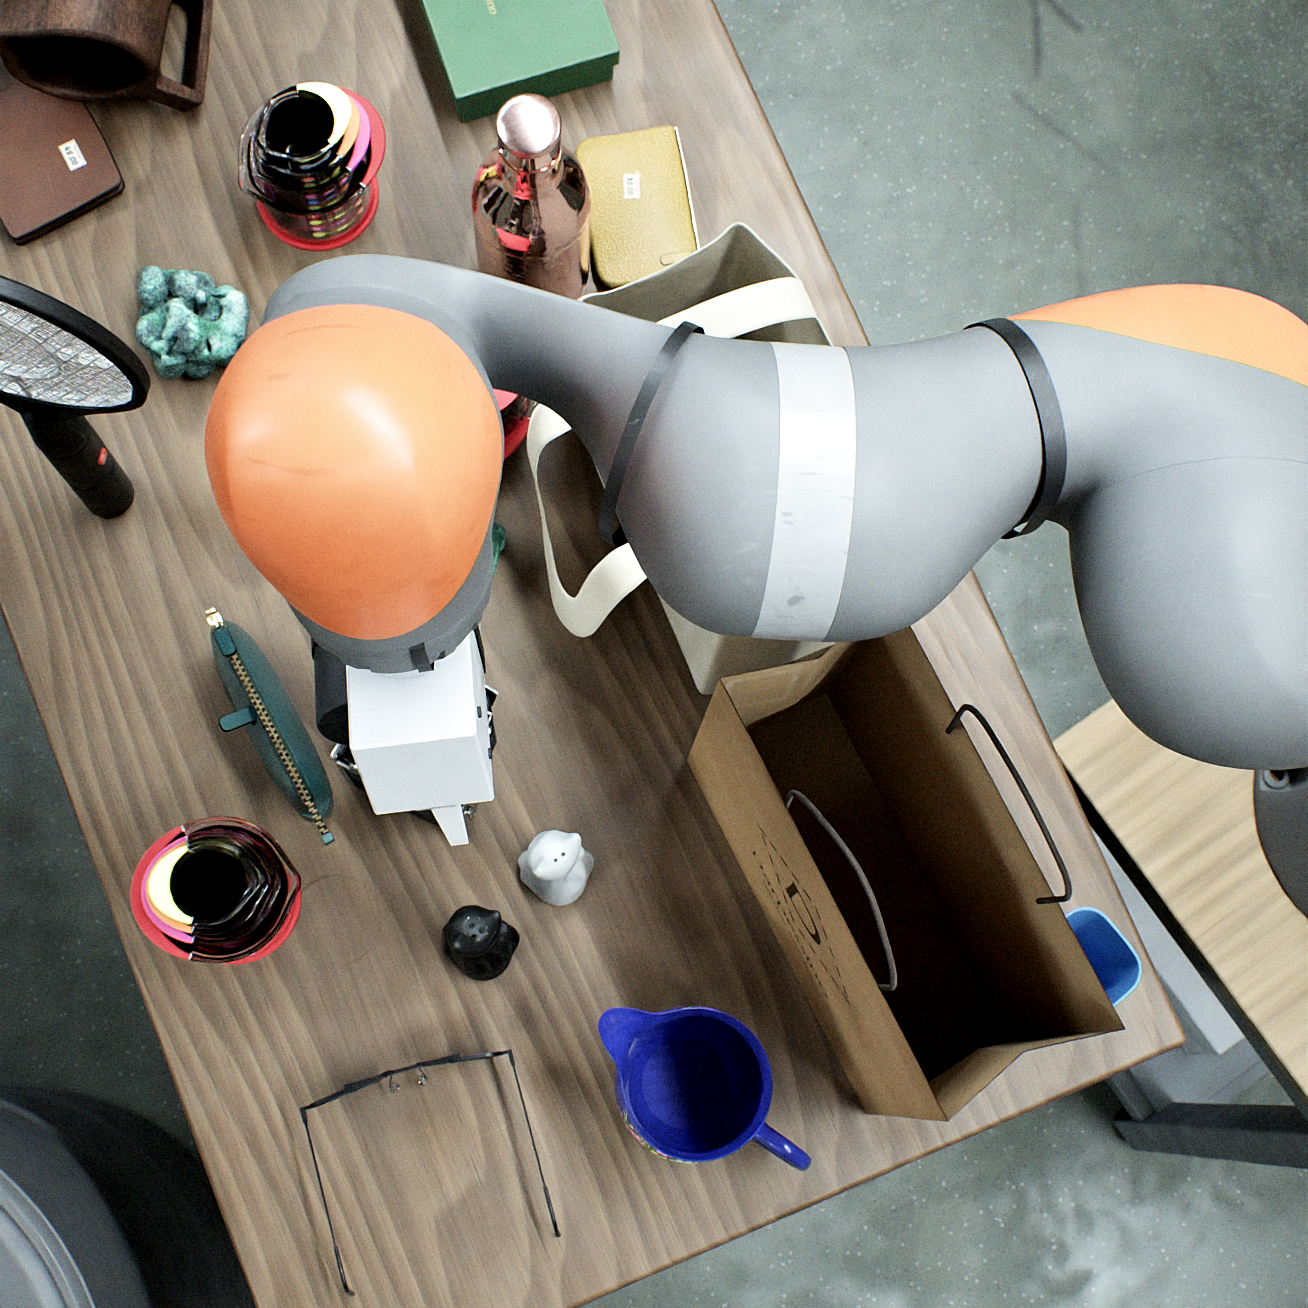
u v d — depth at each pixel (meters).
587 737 1.506
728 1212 1.444
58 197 1.556
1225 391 0.959
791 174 1.597
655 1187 1.445
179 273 1.519
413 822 1.490
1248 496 0.938
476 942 1.370
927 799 1.367
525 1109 1.422
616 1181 1.445
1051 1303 2.172
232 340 1.518
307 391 0.892
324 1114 1.448
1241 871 1.594
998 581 2.323
